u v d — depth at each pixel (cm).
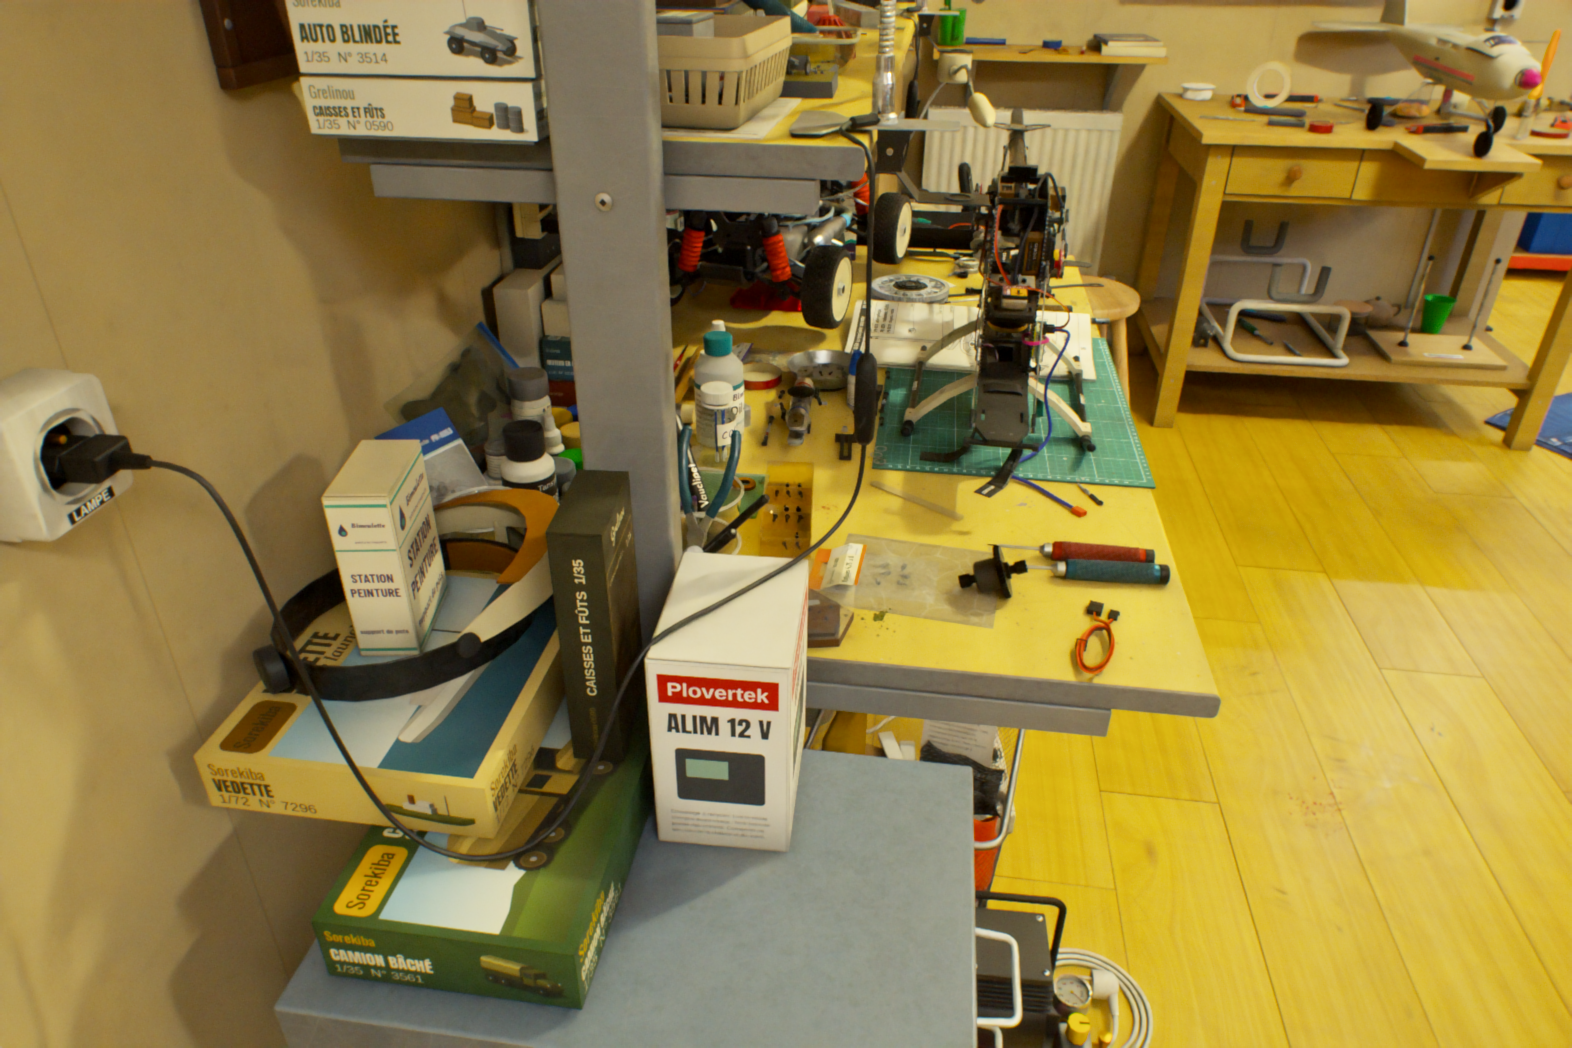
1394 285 332.4
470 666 75.9
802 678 79.2
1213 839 167.5
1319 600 225.3
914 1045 62.7
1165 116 317.6
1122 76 313.8
